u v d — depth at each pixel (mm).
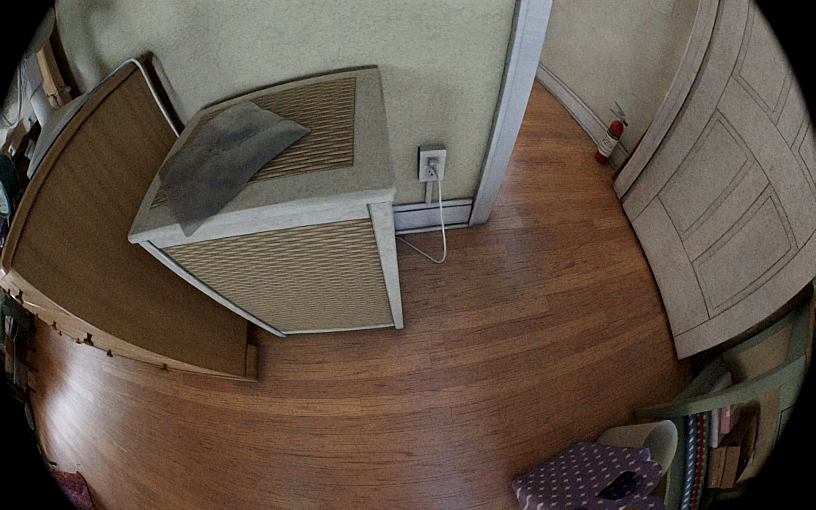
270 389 686
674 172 661
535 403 650
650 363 649
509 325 790
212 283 426
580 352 719
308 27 376
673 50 518
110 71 248
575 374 682
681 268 661
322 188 273
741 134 272
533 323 788
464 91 547
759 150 204
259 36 364
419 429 634
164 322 376
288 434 613
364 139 315
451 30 418
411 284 876
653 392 584
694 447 259
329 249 373
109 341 284
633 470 246
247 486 490
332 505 492
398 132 633
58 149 112
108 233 254
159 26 244
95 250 220
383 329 798
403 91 536
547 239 954
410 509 492
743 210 329
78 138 158
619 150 1120
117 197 276
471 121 623
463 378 711
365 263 422
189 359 425
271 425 623
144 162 345
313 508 479
